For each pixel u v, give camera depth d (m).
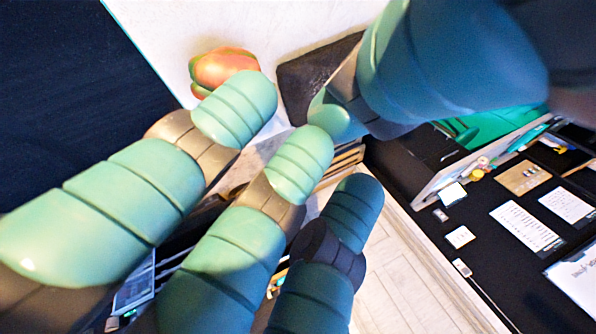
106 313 1.763
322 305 0.063
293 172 0.075
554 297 1.392
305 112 0.356
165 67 0.241
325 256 0.074
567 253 1.524
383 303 1.640
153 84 0.981
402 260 1.800
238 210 0.065
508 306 1.401
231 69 0.216
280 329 0.060
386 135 0.068
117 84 0.919
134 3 0.192
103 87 0.904
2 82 0.760
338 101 0.073
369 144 2.159
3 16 0.655
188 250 1.502
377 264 1.800
